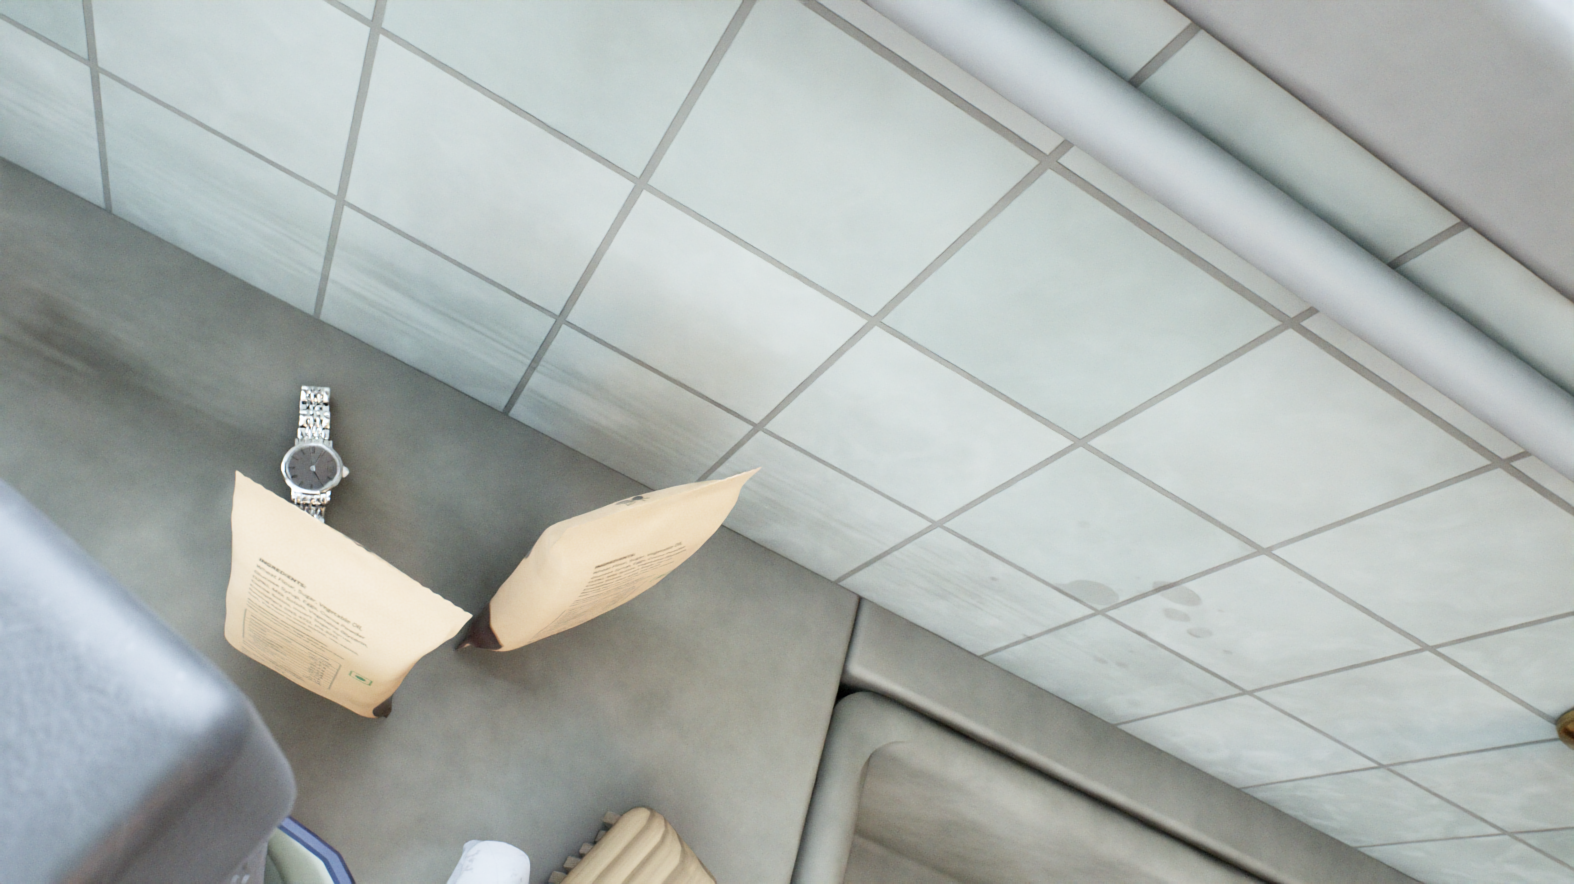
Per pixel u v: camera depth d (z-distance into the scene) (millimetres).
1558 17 241
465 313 470
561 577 363
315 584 316
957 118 314
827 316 403
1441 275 311
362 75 369
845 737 549
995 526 489
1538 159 263
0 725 51
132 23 380
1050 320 371
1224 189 285
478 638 453
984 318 380
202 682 55
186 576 440
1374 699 520
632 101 344
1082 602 523
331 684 379
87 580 56
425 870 436
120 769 51
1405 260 310
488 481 516
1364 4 245
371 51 358
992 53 269
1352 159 289
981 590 542
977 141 319
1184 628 516
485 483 515
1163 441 407
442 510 500
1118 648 551
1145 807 618
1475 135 263
